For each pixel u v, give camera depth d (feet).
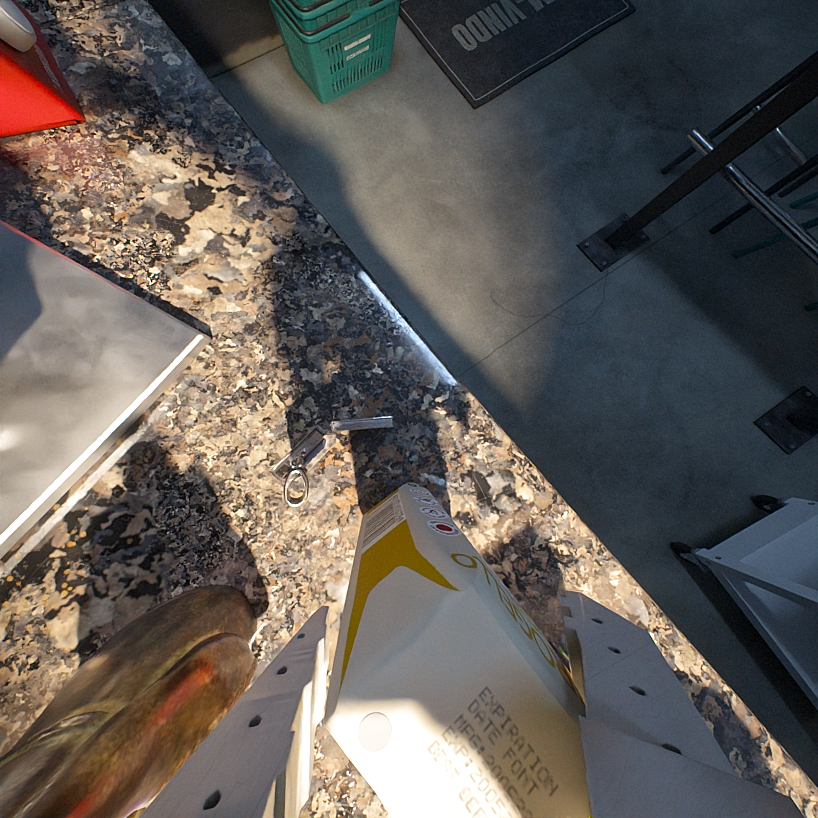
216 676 0.358
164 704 0.317
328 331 0.550
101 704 0.320
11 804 0.251
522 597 0.506
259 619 0.473
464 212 3.963
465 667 0.172
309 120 3.983
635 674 0.188
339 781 0.454
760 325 4.003
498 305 3.802
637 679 0.184
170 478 0.493
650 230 4.111
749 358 3.923
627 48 4.500
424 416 0.539
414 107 4.130
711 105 4.456
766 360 3.934
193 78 0.604
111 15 0.609
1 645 0.450
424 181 3.985
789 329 4.020
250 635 0.452
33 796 0.248
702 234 4.151
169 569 0.475
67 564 0.468
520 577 0.510
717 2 4.711
